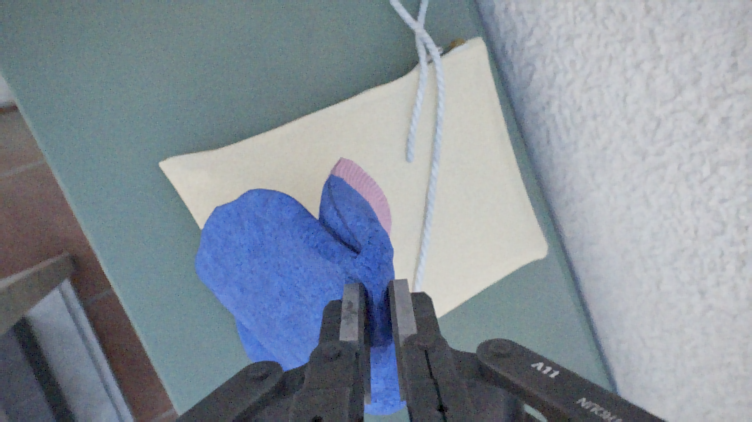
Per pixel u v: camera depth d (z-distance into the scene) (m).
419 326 0.151
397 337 0.141
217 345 0.343
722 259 0.346
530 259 0.416
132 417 0.999
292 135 0.328
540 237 0.424
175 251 0.333
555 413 0.109
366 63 0.387
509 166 0.403
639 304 0.425
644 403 0.471
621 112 0.363
